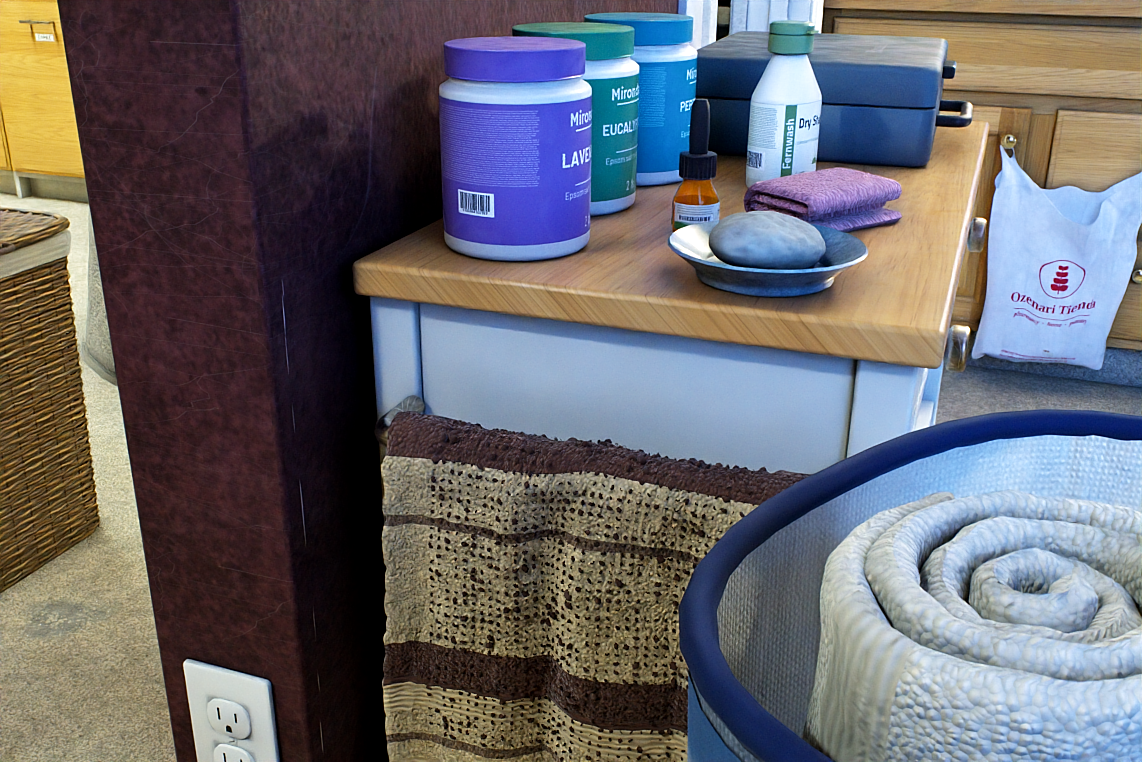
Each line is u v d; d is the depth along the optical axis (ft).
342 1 2.226
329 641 2.536
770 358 2.092
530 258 2.268
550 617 2.216
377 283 2.268
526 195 2.215
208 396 2.259
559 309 2.144
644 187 2.931
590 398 2.257
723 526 1.978
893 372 1.999
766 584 1.174
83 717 4.659
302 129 2.159
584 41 2.481
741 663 1.163
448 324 2.313
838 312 1.997
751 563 1.132
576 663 2.178
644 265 2.263
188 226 2.126
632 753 2.216
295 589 2.374
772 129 2.811
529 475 2.077
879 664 0.823
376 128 2.415
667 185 2.955
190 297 2.185
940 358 1.926
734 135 3.302
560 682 2.225
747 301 2.051
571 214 2.279
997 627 0.850
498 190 2.212
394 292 2.262
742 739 0.845
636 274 2.204
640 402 2.221
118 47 2.038
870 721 0.837
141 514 2.447
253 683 2.487
